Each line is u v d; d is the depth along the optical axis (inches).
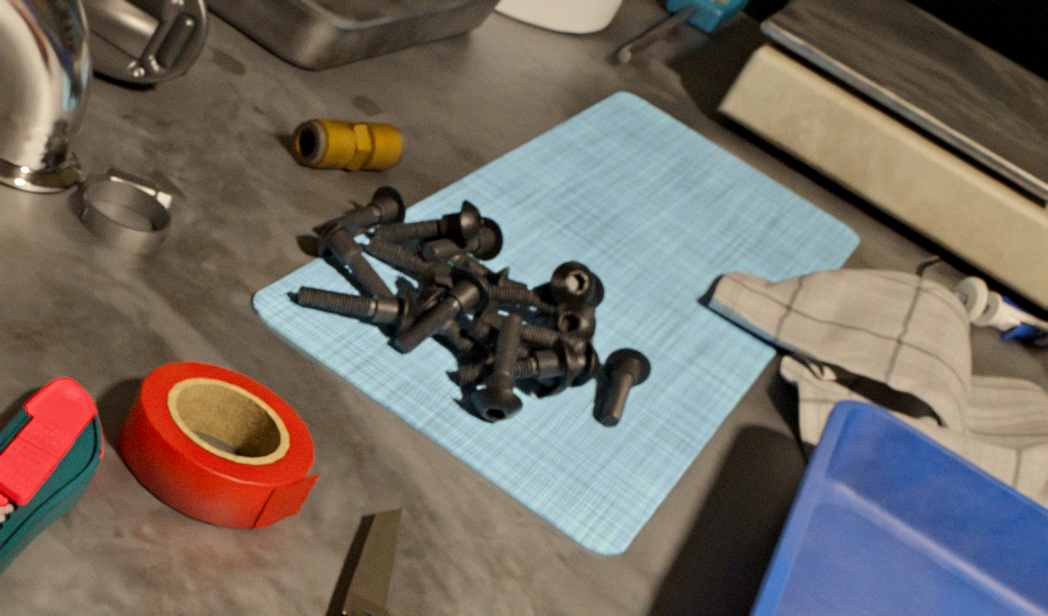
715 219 32.47
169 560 17.65
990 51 42.94
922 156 35.31
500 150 30.91
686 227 31.49
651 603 20.78
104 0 25.66
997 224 35.08
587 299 24.66
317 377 21.84
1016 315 33.75
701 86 39.43
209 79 28.08
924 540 24.58
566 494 21.93
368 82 30.93
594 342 25.43
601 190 31.22
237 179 25.51
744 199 34.10
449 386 22.95
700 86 39.40
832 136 36.08
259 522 18.59
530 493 21.58
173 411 18.50
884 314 29.23
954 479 24.19
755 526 23.44
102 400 19.47
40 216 22.23
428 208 27.39
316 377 21.83
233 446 19.78
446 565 19.64
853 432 24.40
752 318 28.36
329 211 25.92
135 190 23.21
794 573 22.50
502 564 20.13
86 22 21.82
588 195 30.75
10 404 18.69
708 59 41.53
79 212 22.55
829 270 30.13
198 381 19.19
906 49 39.14
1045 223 34.64
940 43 41.23
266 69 29.44
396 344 23.05
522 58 35.69
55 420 18.09
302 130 26.70
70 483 17.27
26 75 21.66
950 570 24.41
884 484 24.62
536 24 37.77
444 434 21.88
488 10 34.87
